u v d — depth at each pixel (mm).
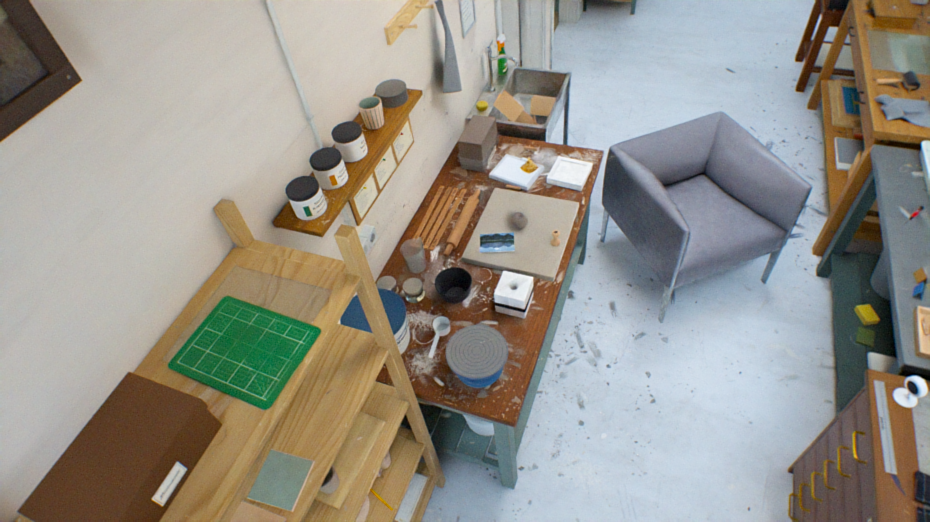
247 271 1449
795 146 3803
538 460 2598
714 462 2500
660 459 2537
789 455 2480
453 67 2472
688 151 2924
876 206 2905
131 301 1247
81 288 1126
